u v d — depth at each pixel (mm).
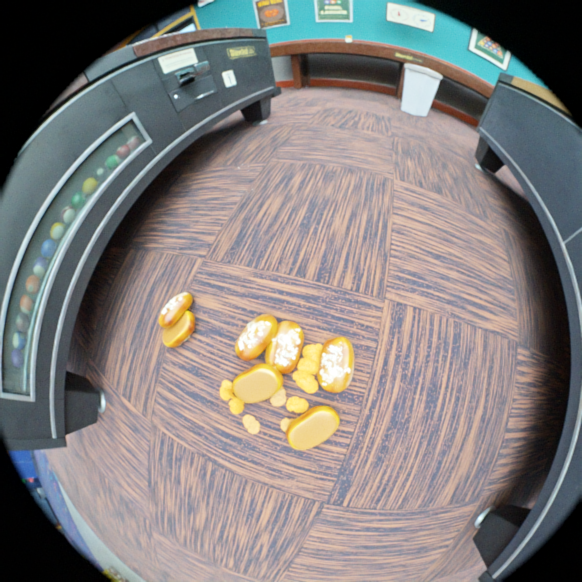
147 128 278
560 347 361
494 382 393
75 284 275
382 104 1100
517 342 414
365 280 514
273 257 555
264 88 627
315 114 951
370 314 486
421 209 587
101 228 315
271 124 919
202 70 215
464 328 453
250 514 337
